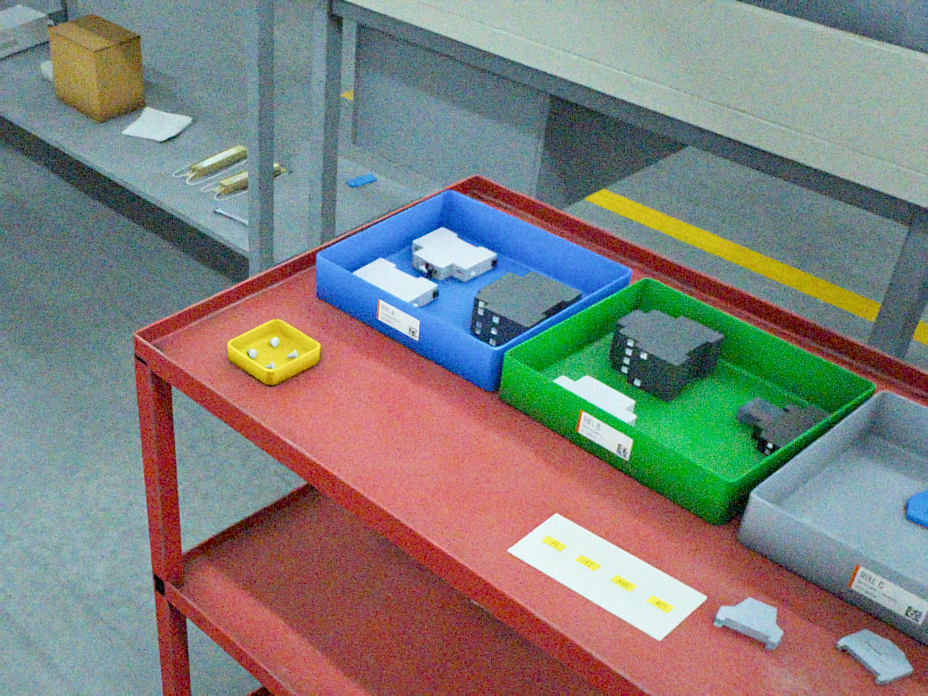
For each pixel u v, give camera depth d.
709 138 1.794
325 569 1.631
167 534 1.553
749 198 3.307
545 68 1.919
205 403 1.318
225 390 1.329
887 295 1.677
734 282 3.014
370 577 1.615
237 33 4.360
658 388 1.263
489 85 2.150
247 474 2.590
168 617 1.644
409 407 1.288
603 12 1.797
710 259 3.096
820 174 1.686
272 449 1.251
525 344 1.268
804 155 1.652
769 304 1.351
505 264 1.477
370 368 1.343
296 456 1.221
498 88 2.137
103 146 3.340
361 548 1.656
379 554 1.646
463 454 1.227
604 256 1.482
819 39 1.571
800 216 3.223
